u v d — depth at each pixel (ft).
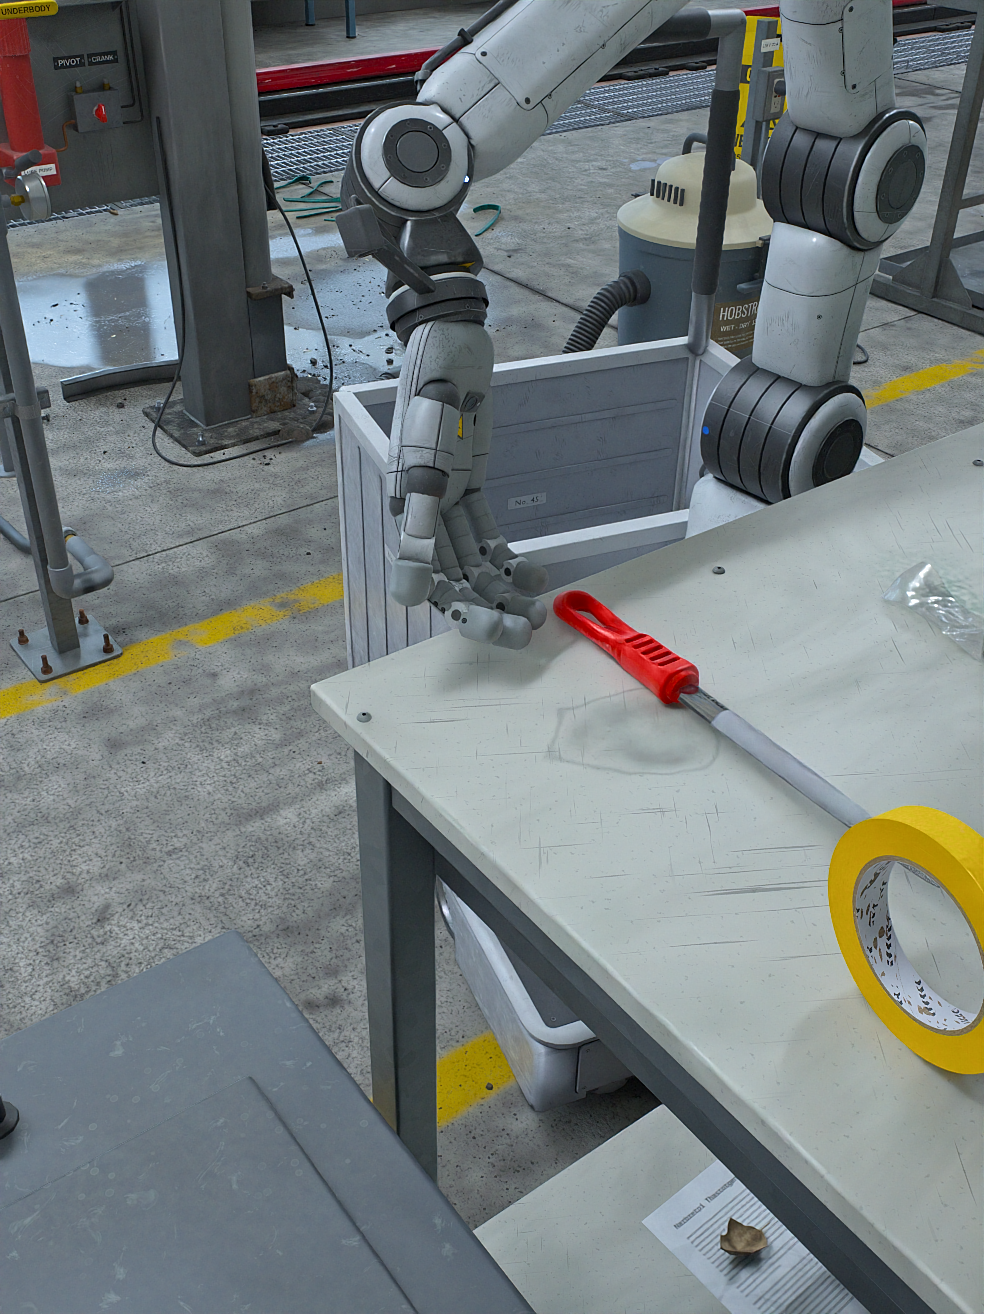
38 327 12.291
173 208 9.579
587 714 2.662
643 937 2.169
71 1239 2.482
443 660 2.811
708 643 2.877
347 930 6.152
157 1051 2.869
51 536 7.316
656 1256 4.032
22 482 7.275
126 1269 2.435
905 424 10.794
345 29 24.847
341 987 5.872
